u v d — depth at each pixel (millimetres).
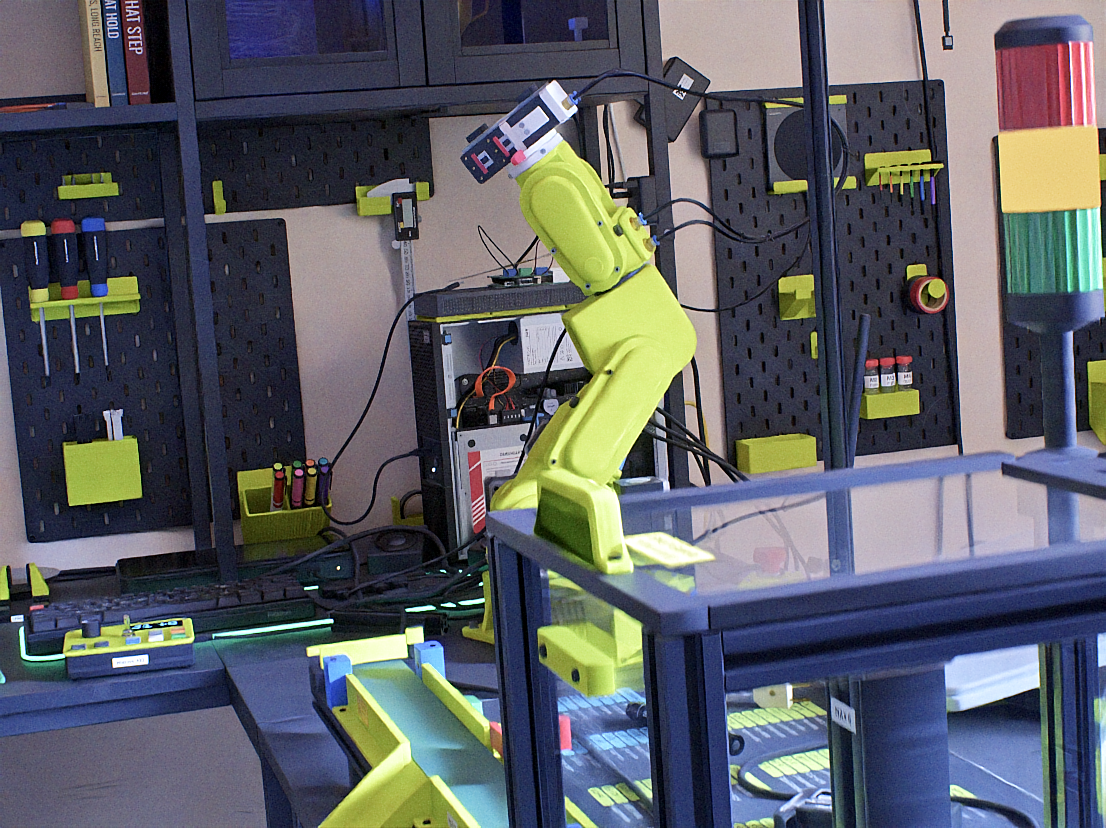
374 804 1230
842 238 2639
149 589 2156
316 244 2444
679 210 2581
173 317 2374
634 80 2232
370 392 2483
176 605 1969
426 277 2490
